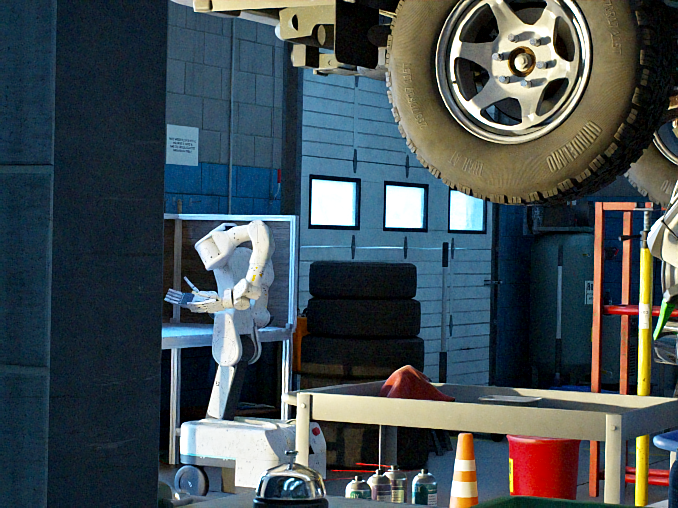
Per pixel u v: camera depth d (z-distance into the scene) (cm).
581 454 1069.9
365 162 1268.7
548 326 1489.3
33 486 176.1
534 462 735.6
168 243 965.3
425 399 443.3
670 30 475.4
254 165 1148.9
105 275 183.3
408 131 493.5
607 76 463.4
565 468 736.8
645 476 699.0
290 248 931.2
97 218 181.9
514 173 476.4
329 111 1221.4
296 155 1178.1
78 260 179.3
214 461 831.3
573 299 1484.3
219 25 1109.1
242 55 1133.2
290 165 1179.9
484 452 1069.3
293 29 563.3
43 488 175.5
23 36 176.9
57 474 177.1
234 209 1129.0
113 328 184.7
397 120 496.1
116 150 184.4
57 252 176.3
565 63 473.2
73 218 178.4
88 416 181.3
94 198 181.4
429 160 490.4
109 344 184.1
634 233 1635.3
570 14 475.5
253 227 825.9
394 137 1308.0
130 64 186.3
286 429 832.9
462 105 490.7
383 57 567.5
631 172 641.5
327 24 512.7
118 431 185.9
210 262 830.6
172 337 837.1
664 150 637.1
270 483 191.0
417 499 444.3
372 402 408.6
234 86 1125.8
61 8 176.0
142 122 188.4
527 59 484.6
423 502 443.7
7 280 177.8
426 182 1354.5
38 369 176.4
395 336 978.2
